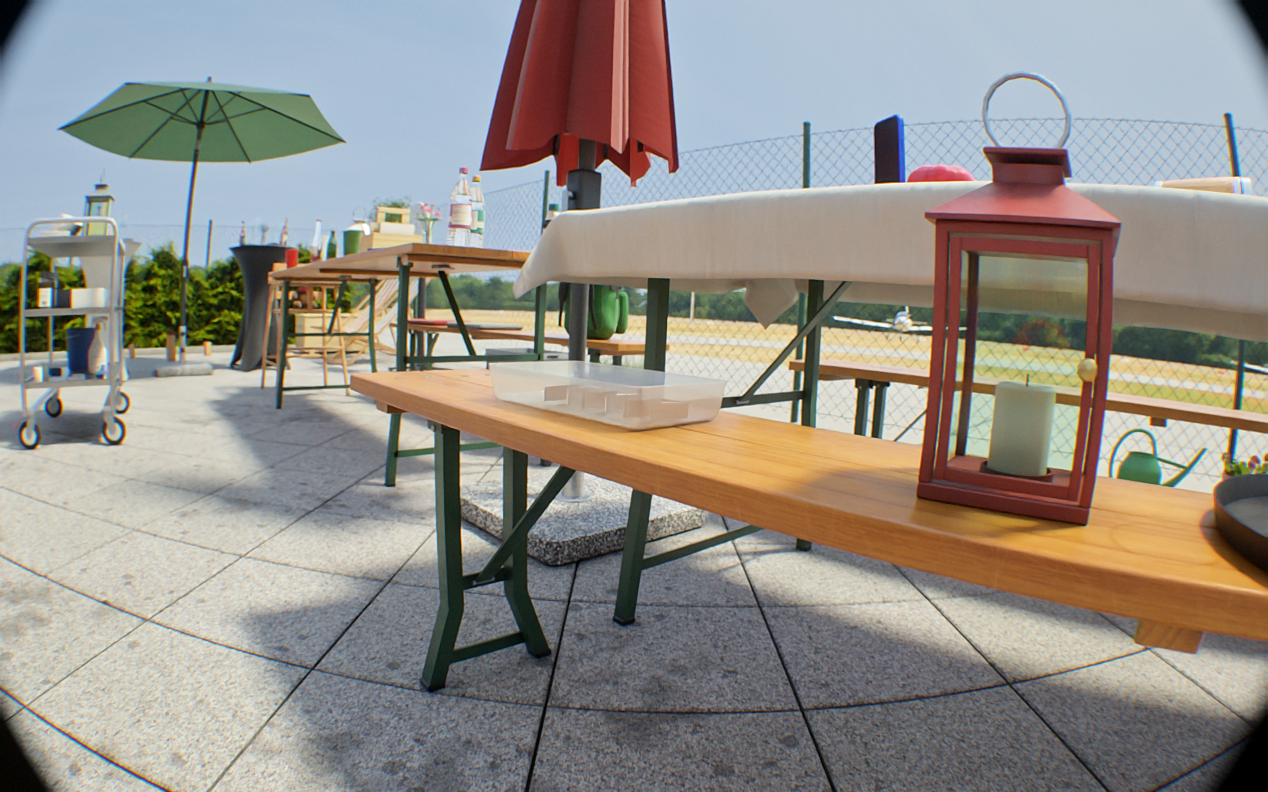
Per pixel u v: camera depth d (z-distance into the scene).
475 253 1.933
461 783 0.691
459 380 1.002
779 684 0.986
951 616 1.205
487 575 0.965
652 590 1.378
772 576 1.472
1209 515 0.326
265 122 5.029
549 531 1.538
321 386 3.492
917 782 0.687
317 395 3.889
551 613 1.239
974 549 0.327
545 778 0.724
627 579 1.202
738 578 1.458
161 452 2.083
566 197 1.704
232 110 4.806
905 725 0.832
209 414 2.949
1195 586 0.223
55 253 2.113
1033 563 0.300
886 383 1.883
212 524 1.458
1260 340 0.813
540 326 2.382
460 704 0.880
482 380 1.006
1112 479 0.455
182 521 1.434
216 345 7.016
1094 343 0.331
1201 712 0.637
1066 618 1.119
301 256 7.745
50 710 0.534
